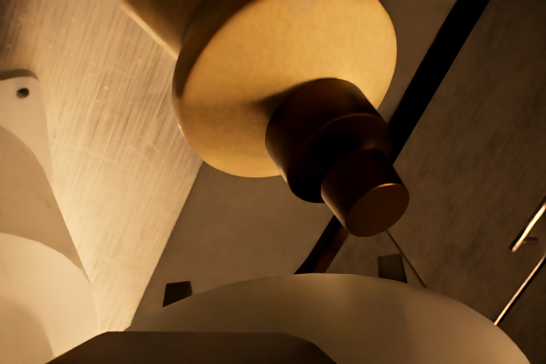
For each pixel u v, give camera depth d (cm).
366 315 13.6
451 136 172.0
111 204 47.3
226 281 203.3
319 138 26.7
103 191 46.5
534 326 156.9
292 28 27.2
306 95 27.1
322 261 27.6
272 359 10.4
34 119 41.4
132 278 51.6
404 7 170.4
